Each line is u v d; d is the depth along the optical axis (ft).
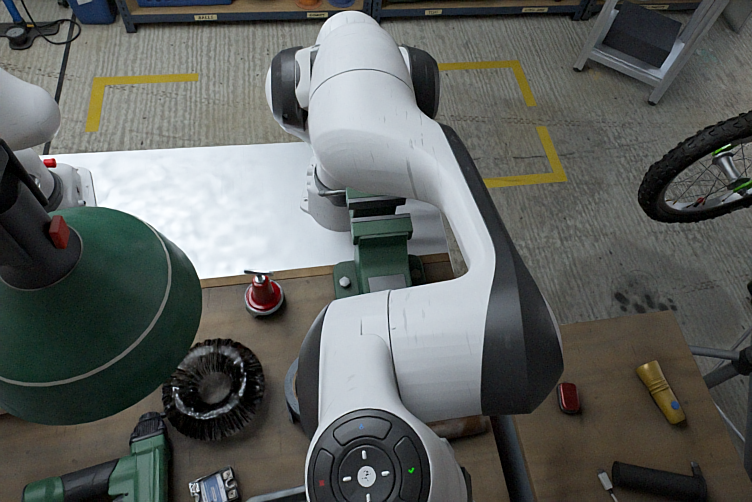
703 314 6.807
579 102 8.626
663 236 7.390
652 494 2.775
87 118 7.437
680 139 8.420
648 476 2.716
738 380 6.382
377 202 3.177
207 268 3.910
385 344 1.228
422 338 1.227
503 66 8.890
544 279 6.838
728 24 10.179
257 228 4.127
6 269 1.083
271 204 4.255
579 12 9.596
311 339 1.305
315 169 3.920
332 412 1.093
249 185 4.328
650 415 2.993
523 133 8.140
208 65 8.211
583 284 6.858
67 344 1.127
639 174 7.945
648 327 3.280
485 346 1.198
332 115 1.691
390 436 1.028
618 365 3.130
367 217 3.089
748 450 5.399
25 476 2.617
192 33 8.544
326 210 4.063
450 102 8.327
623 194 7.711
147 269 1.249
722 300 6.945
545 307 1.257
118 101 7.657
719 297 6.964
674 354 3.203
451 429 2.851
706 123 8.674
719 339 6.643
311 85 1.874
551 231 7.241
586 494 2.743
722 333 6.691
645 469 2.742
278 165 4.462
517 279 1.277
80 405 1.204
